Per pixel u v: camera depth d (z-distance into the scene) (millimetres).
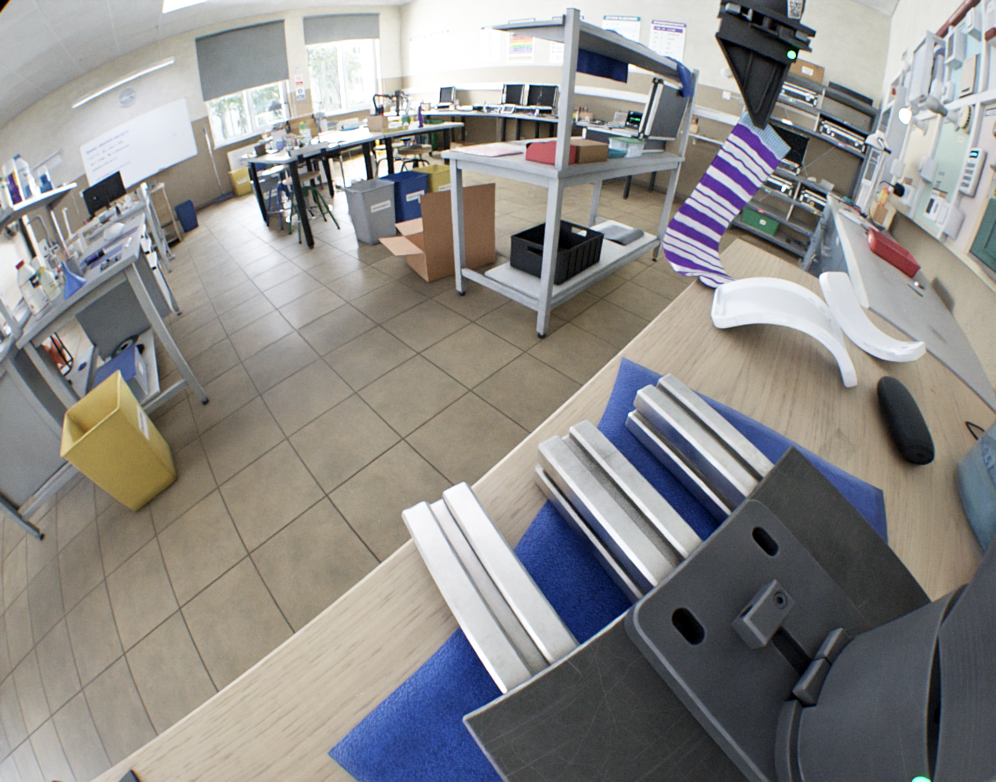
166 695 542
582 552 156
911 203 701
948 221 407
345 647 122
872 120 1656
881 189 1049
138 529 890
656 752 72
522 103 4043
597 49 1127
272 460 1164
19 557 584
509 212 2911
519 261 1716
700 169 3362
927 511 151
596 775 68
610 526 133
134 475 885
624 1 2485
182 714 521
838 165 2232
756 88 196
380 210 2274
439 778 88
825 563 109
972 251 288
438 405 1371
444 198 1724
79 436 758
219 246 2708
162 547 869
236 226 3094
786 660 79
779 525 113
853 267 528
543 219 2809
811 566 100
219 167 3950
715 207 304
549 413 1358
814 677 65
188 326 1771
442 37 4184
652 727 78
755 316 252
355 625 130
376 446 1231
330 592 874
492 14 3484
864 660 53
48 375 654
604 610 137
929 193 569
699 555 108
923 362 288
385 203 2267
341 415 1322
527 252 1651
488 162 1252
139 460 887
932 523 144
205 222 3449
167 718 492
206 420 1271
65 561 695
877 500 163
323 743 92
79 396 1089
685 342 269
